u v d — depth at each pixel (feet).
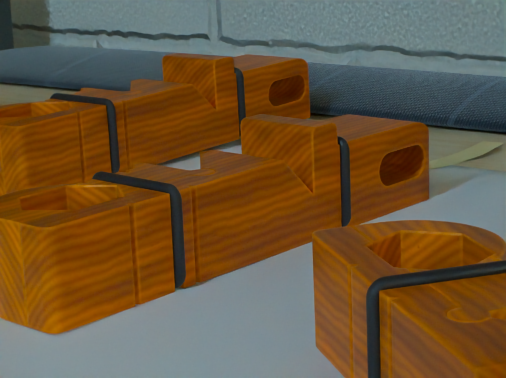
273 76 1.968
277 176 1.353
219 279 1.296
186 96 1.826
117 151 1.725
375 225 1.088
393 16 2.559
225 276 1.305
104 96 1.774
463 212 1.510
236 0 2.796
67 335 1.158
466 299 0.902
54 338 1.152
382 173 1.569
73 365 1.089
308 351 1.096
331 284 1.034
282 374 1.050
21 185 1.624
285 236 1.376
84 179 1.700
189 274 1.273
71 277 1.159
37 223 1.149
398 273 0.963
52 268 1.144
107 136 1.718
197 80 1.891
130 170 1.342
